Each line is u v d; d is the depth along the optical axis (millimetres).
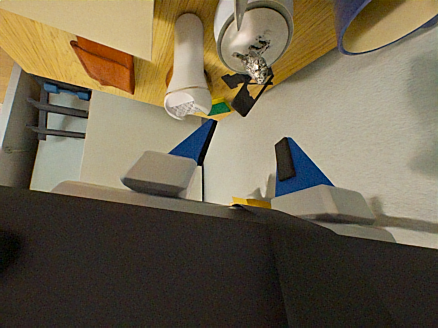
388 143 182
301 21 186
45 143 1048
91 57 214
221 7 142
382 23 153
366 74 204
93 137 428
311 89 268
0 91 1342
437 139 153
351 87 218
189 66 157
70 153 1115
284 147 62
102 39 143
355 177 207
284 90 317
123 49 154
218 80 298
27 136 1046
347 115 219
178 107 167
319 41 215
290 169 52
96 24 129
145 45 150
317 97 258
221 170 517
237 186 434
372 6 159
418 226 159
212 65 257
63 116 1128
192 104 156
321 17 182
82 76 279
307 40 213
